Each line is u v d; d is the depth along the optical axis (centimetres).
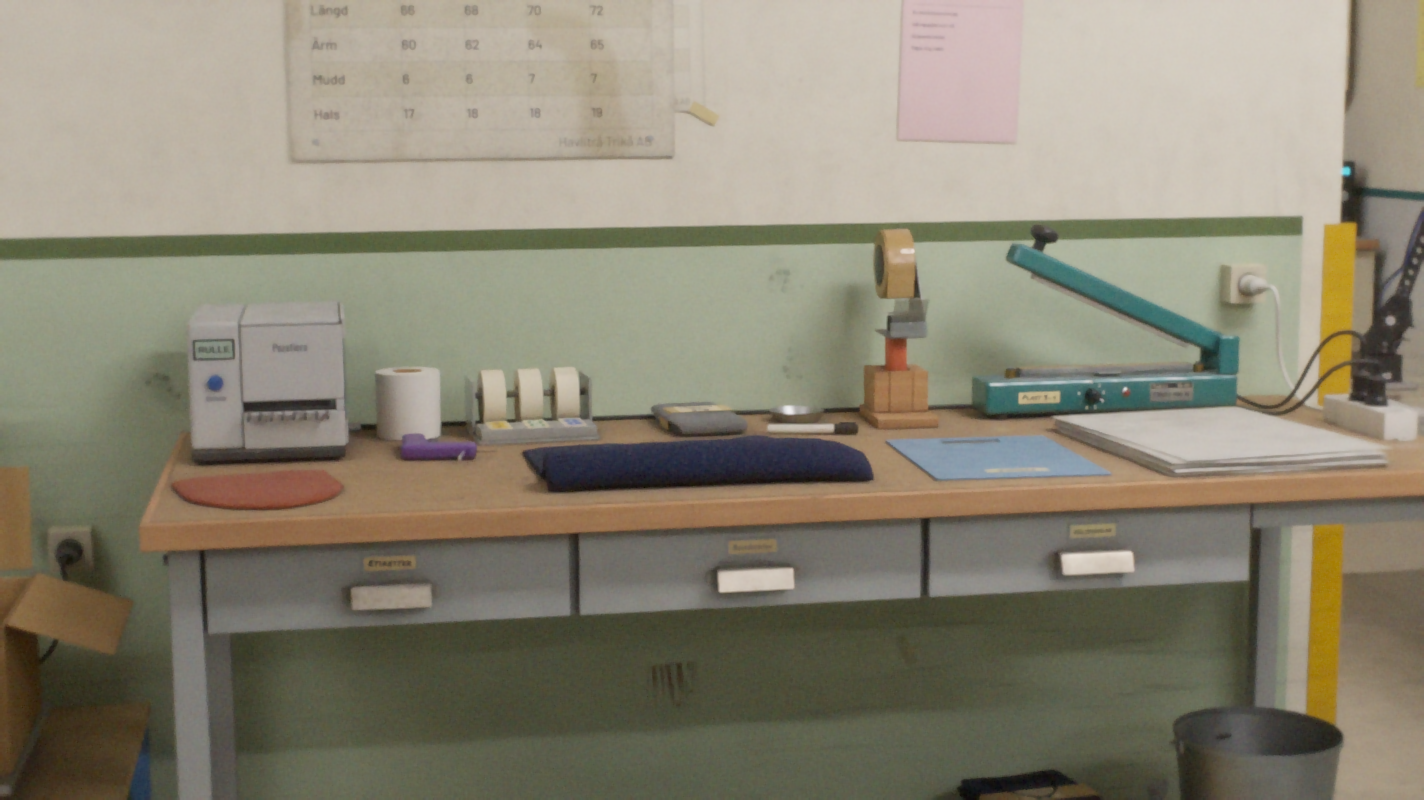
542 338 337.0
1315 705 372.3
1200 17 350.1
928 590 279.3
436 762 343.8
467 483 281.3
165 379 326.7
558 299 336.6
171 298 325.2
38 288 321.3
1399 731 461.7
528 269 335.0
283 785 339.6
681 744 351.3
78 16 316.7
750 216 340.6
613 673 347.3
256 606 262.5
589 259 336.6
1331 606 370.0
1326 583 369.2
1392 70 758.0
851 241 344.3
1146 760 367.9
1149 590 363.3
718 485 278.7
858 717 356.6
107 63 318.5
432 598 266.6
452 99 328.4
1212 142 353.7
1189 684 367.3
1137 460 294.5
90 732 315.3
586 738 348.1
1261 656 360.3
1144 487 278.9
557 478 273.0
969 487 276.1
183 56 320.4
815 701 354.7
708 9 334.5
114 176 321.1
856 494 271.9
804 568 275.3
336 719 339.7
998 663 360.0
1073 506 277.4
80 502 327.1
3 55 315.5
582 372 327.9
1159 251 354.6
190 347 293.2
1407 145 749.3
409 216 330.3
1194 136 352.9
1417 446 306.3
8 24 315.0
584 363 338.9
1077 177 350.1
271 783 339.2
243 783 338.3
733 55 336.3
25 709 289.4
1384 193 766.7
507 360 336.5
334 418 298.3
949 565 279.1
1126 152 351.1
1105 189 351.3
